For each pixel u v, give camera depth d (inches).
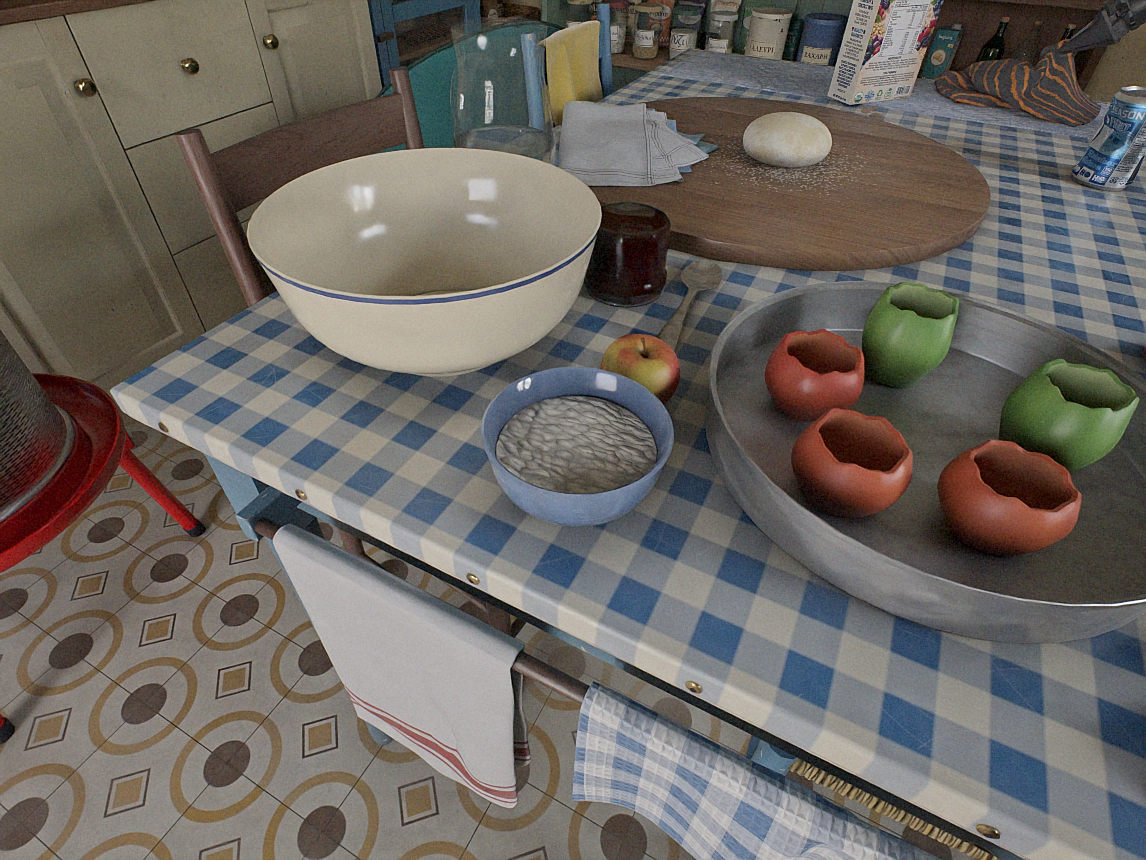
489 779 23.61
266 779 38.49
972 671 13.23
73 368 56.48
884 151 34.27
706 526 15.98
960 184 30.93
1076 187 33.13
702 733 40.91
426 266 24.10
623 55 96.27
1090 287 25.32
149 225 58.28
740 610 14.21
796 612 14.20
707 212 28.04
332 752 39.70
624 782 18.55
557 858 35.70
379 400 19.44
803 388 17.63
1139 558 15.31
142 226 57.75
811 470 15.40
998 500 14.09
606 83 52.68
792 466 16.24
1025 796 11.47
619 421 16.45
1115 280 25.78
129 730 40.49
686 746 15.54
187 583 48.63
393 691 23.41
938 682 13.04
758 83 47.26
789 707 12.61
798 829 14.56
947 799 11.60
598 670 43.94
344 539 42.48
